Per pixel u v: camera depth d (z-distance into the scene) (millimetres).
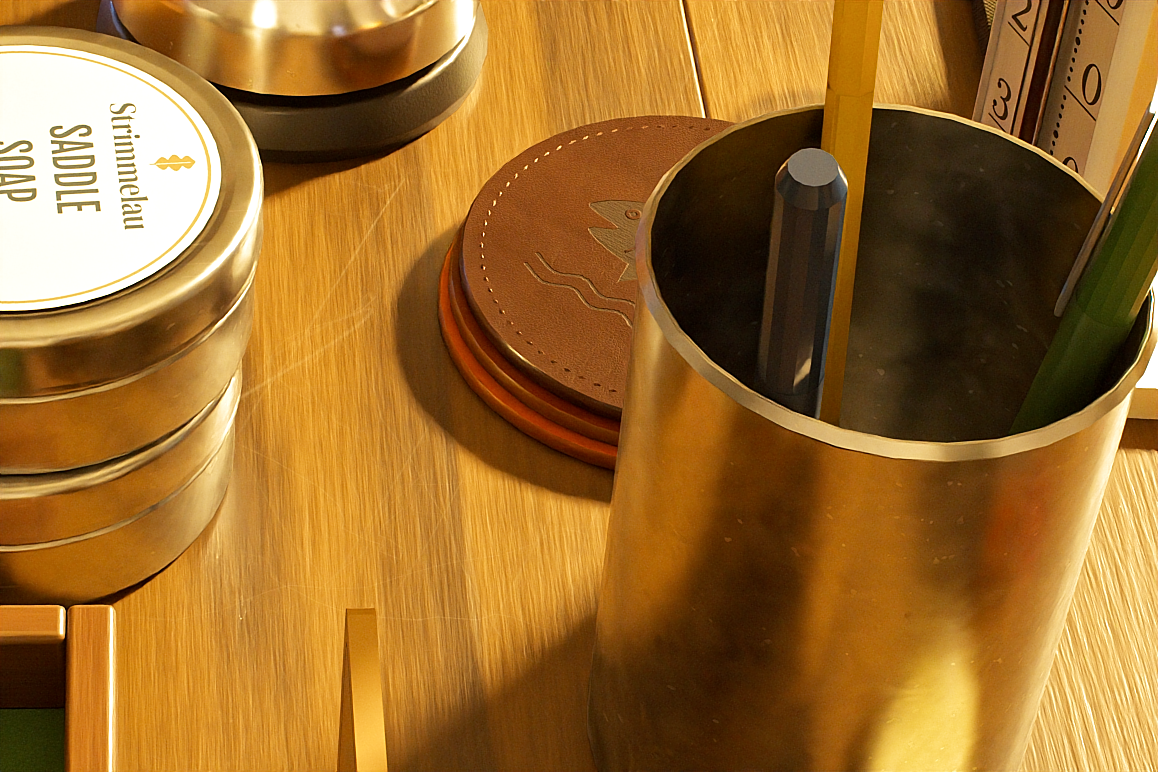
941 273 511
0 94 539
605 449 577
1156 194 439
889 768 487
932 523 449
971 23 690
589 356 585
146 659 535
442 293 604
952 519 449
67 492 519
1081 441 451
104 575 538
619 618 499
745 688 479
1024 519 455
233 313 528
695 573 471
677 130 636
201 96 544
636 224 613
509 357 586
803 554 456
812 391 441
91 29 659
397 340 598
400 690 535
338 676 536
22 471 516
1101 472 466
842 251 497
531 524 567
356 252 616
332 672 537
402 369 593
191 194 525
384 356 595
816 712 477
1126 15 511
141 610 543
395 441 579
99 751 488
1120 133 525
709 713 487
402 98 635
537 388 582
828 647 467
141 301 505
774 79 669
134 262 511
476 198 615
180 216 521
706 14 683
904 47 681
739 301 513
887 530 449
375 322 602
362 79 626
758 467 449
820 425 439
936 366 524
